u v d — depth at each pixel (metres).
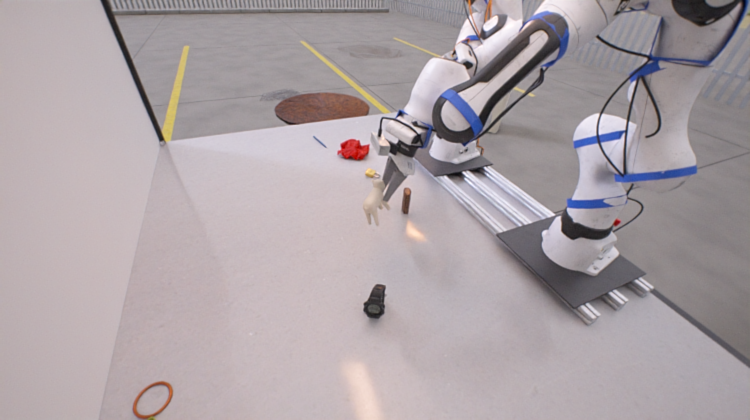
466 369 0.668
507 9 1.008
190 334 0.705
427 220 1.061
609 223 0.774
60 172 0.632
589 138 0.729
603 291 0.803
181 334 0.704
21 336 0.446
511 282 0.862
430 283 0.849
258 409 0.592
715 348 0.726
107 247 0.746
